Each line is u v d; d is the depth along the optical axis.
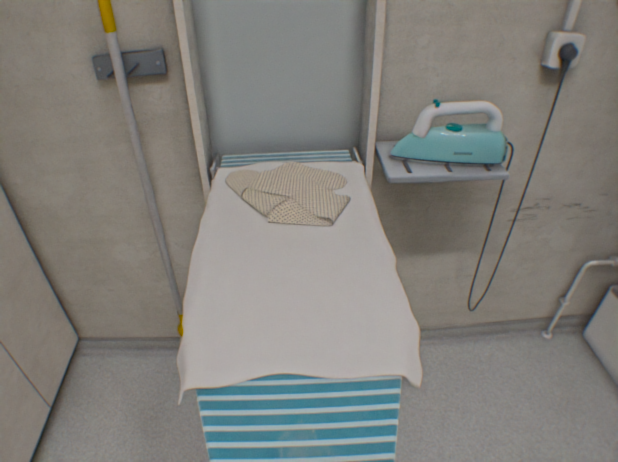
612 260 1.354
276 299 0.671
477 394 1.426
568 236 1.316
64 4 0.884
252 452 0.474
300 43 0.945
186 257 1.361
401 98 1.036
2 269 1.156
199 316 0.647
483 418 1.350
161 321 1.559
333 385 0.543
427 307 1.519
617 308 1.385
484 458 1.240
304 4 0.891
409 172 0.964
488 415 1.357
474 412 1.371
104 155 1.130
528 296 1.495
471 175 0.952
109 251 1.345
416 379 0.570
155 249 1.340
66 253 1.351
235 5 0.892
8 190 1.195
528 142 1.105
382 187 1.200
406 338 0.593
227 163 1.044
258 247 0.777
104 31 0.839
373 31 0.846
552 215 1.261
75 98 1.026
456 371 1.511
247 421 0.507
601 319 1.468
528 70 0.980
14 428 1.144
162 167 1.157
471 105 0.923
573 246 1.343
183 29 0.826
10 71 0.975
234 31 0.927
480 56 0.963
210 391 0.544
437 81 1.006
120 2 0.888
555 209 1.247
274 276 0.714
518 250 1.352
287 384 0.548
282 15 0.906
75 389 1.524
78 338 1.626
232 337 0.615
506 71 0.984
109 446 1.340
